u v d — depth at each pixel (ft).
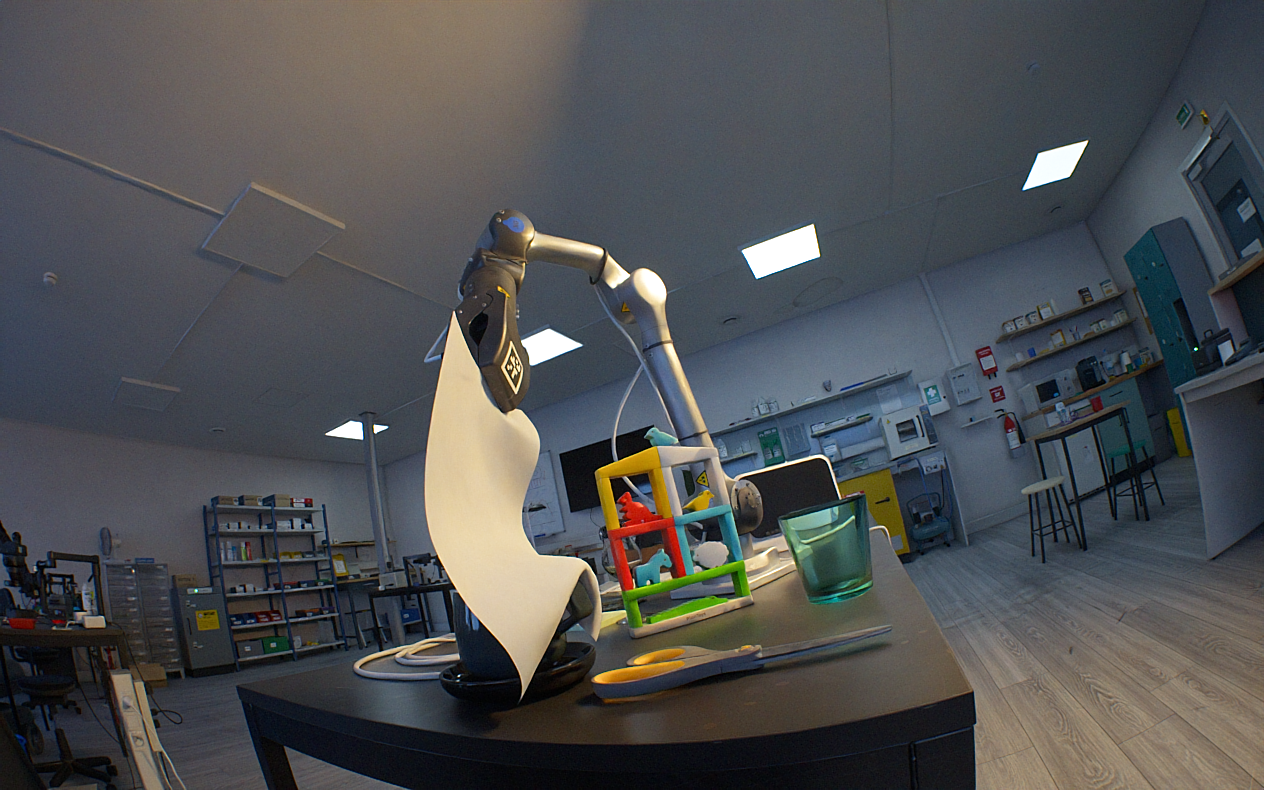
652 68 6.087
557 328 13.850
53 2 1.493
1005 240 13.318
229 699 8.969
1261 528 2.626
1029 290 13.239
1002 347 13.548
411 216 7.985
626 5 4.977
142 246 5.889
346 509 21.572
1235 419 3.177
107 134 3.678
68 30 1.985
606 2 4.888
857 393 15.556
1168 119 5.852
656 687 0.958
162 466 13.764
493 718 0.966
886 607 1.130
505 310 1.605
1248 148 3.381
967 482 13.587
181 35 3.175
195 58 3.574
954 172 9.402
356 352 12.248
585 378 18.546
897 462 12.672
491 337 1.518
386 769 0.967
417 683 1.378
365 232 7.995
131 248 5.781
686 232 10.537
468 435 1.347
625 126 7.156
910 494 14.370
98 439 11.416
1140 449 9.499
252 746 5.905
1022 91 6.602
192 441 14.807
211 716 7.324
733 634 1.354
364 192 7.052
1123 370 10.609
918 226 11.805
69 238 4.705
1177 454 8.908
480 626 1.145
